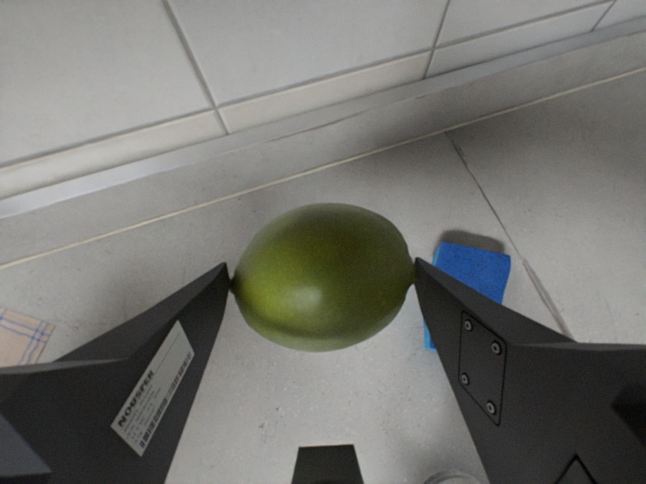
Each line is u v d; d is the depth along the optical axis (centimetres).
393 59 27.9
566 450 6.0
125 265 31.7
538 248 32.6
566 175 35.6
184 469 25.9
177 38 20.2
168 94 23.4
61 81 20.1
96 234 32.4
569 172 35.7
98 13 17.6
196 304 9.8
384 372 28.5
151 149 27.5
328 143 32.2
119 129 24.6
